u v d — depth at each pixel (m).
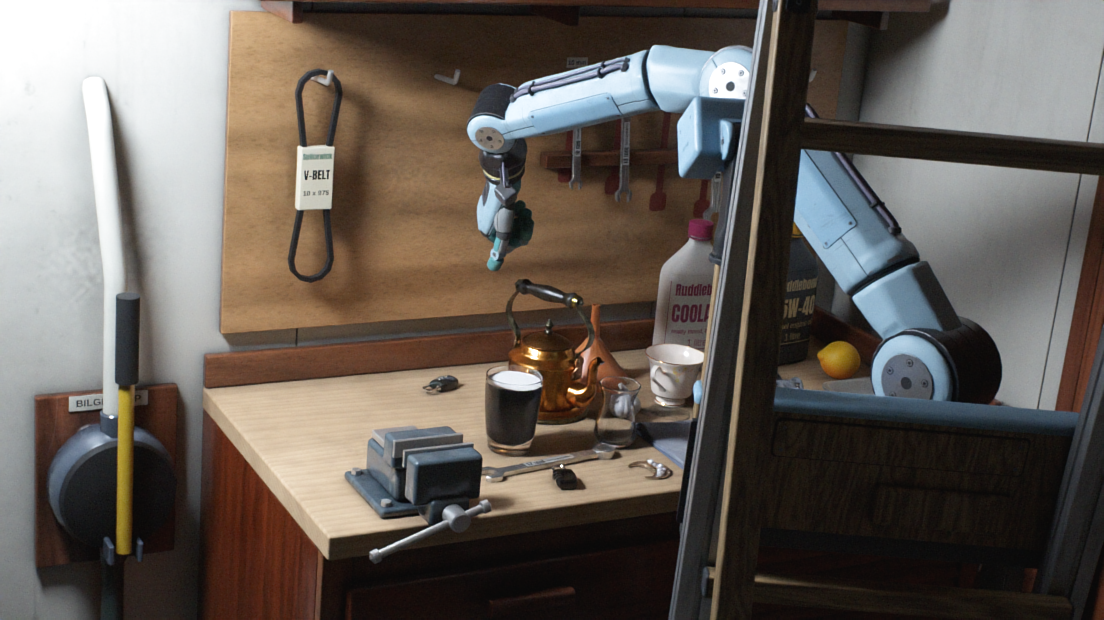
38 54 2.284
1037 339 2.612
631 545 2.328
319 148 2.456
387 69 2.507
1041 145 1.671
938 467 1.952
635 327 2.852
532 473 2.337
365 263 2.589
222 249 2.481
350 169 2.529
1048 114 2.560
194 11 2.363
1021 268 2.632
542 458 2.390
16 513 2.470
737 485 1.664
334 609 2.158
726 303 1.796
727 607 1.682
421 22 2.509
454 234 2.644
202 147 2.429
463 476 2.118
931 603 1.931
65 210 2.366
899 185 2.875
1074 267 2.534
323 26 2.441
